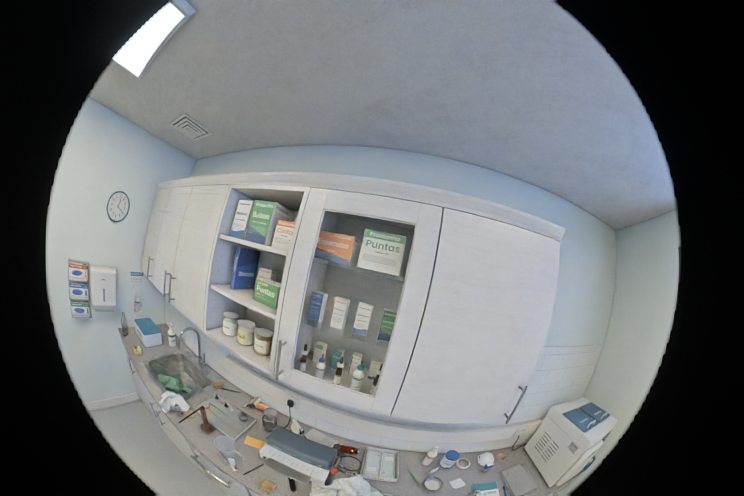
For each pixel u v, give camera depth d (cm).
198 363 96.4
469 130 64.2
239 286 80.0
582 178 49.4
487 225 52.8
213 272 72.2
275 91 60.1
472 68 34.5
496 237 51.9
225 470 30.0
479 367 48.0
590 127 23.7
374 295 86.5
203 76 40.4
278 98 64.9
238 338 71.6
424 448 72.2
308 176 63.2
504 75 31.1
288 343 60.0
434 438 69.0
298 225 63.9
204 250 72.5
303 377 57.7
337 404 85.2
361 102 65.2
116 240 65.2
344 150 101.3
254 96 62.0
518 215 49.3
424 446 72.5
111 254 60.6
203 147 109.9
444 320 52.3
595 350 53.7
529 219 48.3
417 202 57.6
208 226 73.6
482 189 85.4
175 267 77.4
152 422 48.3
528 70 23.7
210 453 35.0
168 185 90.3
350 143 98.5
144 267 90.1
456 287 52.8
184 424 41.8
